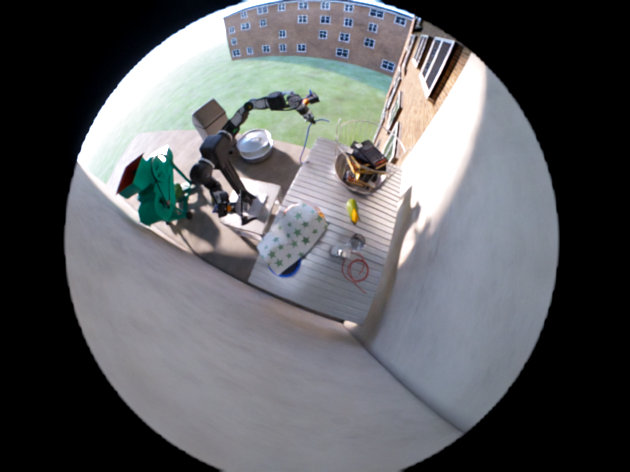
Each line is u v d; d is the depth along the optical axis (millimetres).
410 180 1252
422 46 1284
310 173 1120
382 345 754
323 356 595
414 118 2281
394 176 1132
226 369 274
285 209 1042
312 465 68
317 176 1102
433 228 737
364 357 708
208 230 1847
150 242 917
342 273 975
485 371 146
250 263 1777
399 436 130
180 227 1846
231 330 500
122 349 100
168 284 531
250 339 504
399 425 172
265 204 1426
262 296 1455
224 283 1202
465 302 367
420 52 1505
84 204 263
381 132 7262
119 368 60
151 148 2253
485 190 377
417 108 2152
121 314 170
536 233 124
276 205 1934
